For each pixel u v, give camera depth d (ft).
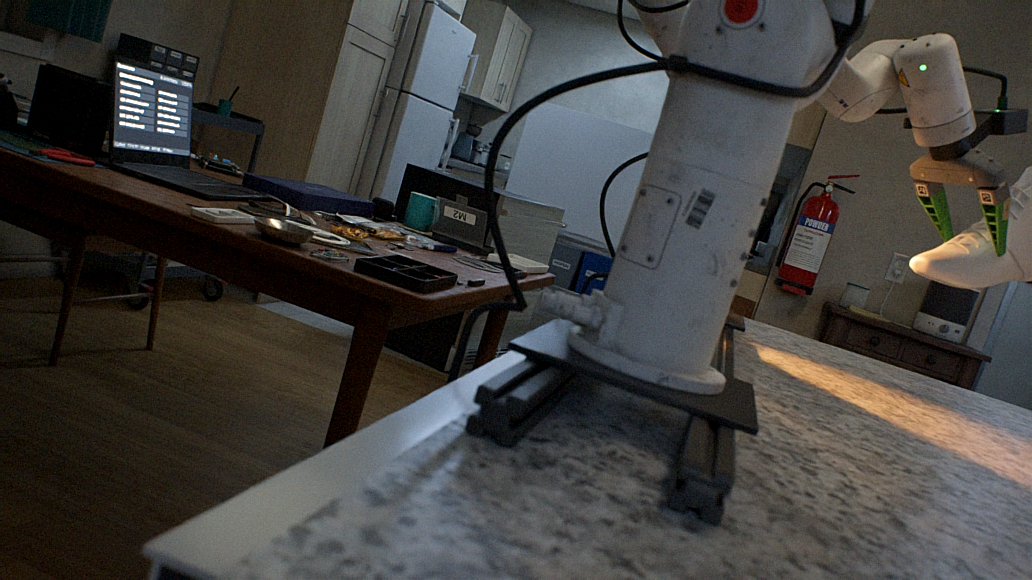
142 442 7.764
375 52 14.469
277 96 13.698
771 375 3.597
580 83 2.103
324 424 9.578
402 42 15.113
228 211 5.478
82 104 6.166
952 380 10.586
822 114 11.765
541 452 1.687
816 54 2.068
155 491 6.964
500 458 1.581
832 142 11.596
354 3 13.324
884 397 3.987
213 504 7.043
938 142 3.804
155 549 0.970
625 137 17.091
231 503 1.127
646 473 1.759
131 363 9.622
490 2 22.240
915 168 4.090
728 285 2.117
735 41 1.981
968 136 3.899
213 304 13.121
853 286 11.216
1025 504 2.588
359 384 5.081
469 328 2.335
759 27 1.948
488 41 22.322
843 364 4.821
